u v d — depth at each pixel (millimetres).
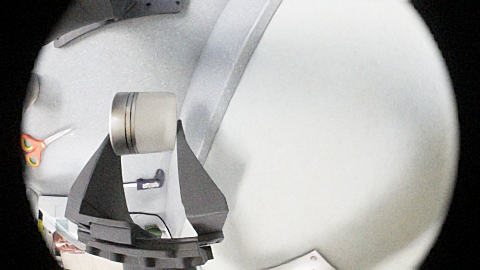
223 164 174
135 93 73
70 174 110
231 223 166
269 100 124
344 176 77
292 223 105
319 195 90
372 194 59
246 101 144
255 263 135
